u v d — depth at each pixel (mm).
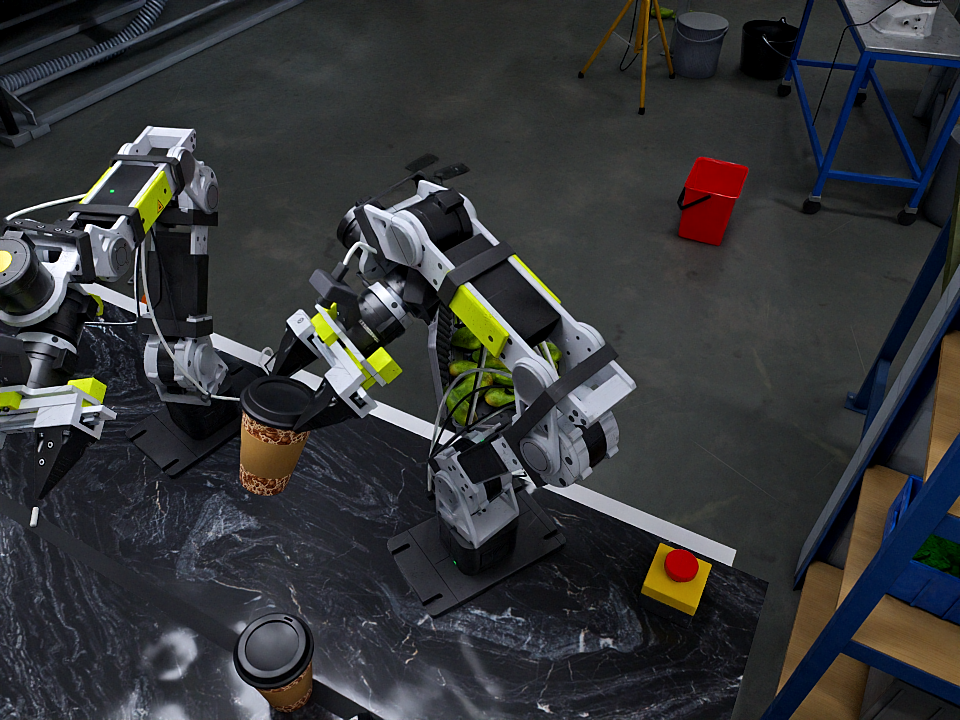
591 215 3184
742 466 2222
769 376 2496
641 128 3762
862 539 1461
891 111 3491
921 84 4205
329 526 1044
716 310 2741
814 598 1783
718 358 2557
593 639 929
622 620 948
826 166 3052
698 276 2886
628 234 3085
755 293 2815
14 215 842
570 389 646
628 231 3101
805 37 4687
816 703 1604
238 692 877
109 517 1050
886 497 1533
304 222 3125
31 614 943
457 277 683
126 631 929
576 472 695
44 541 1020
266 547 1019
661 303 2766
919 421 1498
